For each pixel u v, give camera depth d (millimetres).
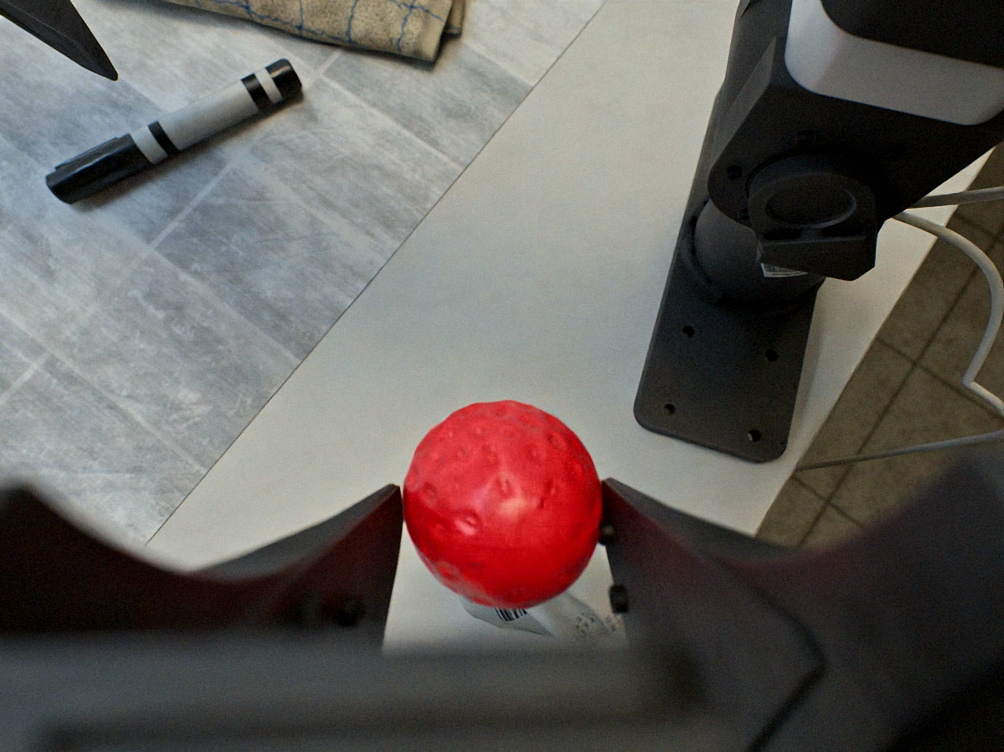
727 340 281
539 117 322
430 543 126
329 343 291
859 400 1013
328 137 318
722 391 275
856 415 1007
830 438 997
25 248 301
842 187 170
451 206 309
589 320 294
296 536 96
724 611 74
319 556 87
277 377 286
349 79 327
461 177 313
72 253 301
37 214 306
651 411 272
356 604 99
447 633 259
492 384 286
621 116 323
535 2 340
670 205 310
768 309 276
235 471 275
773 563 63
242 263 300
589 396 285
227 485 274
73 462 275
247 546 267
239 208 307
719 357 279
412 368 288
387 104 323
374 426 281
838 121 157
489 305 296
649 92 326
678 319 283
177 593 53
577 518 121
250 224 305
